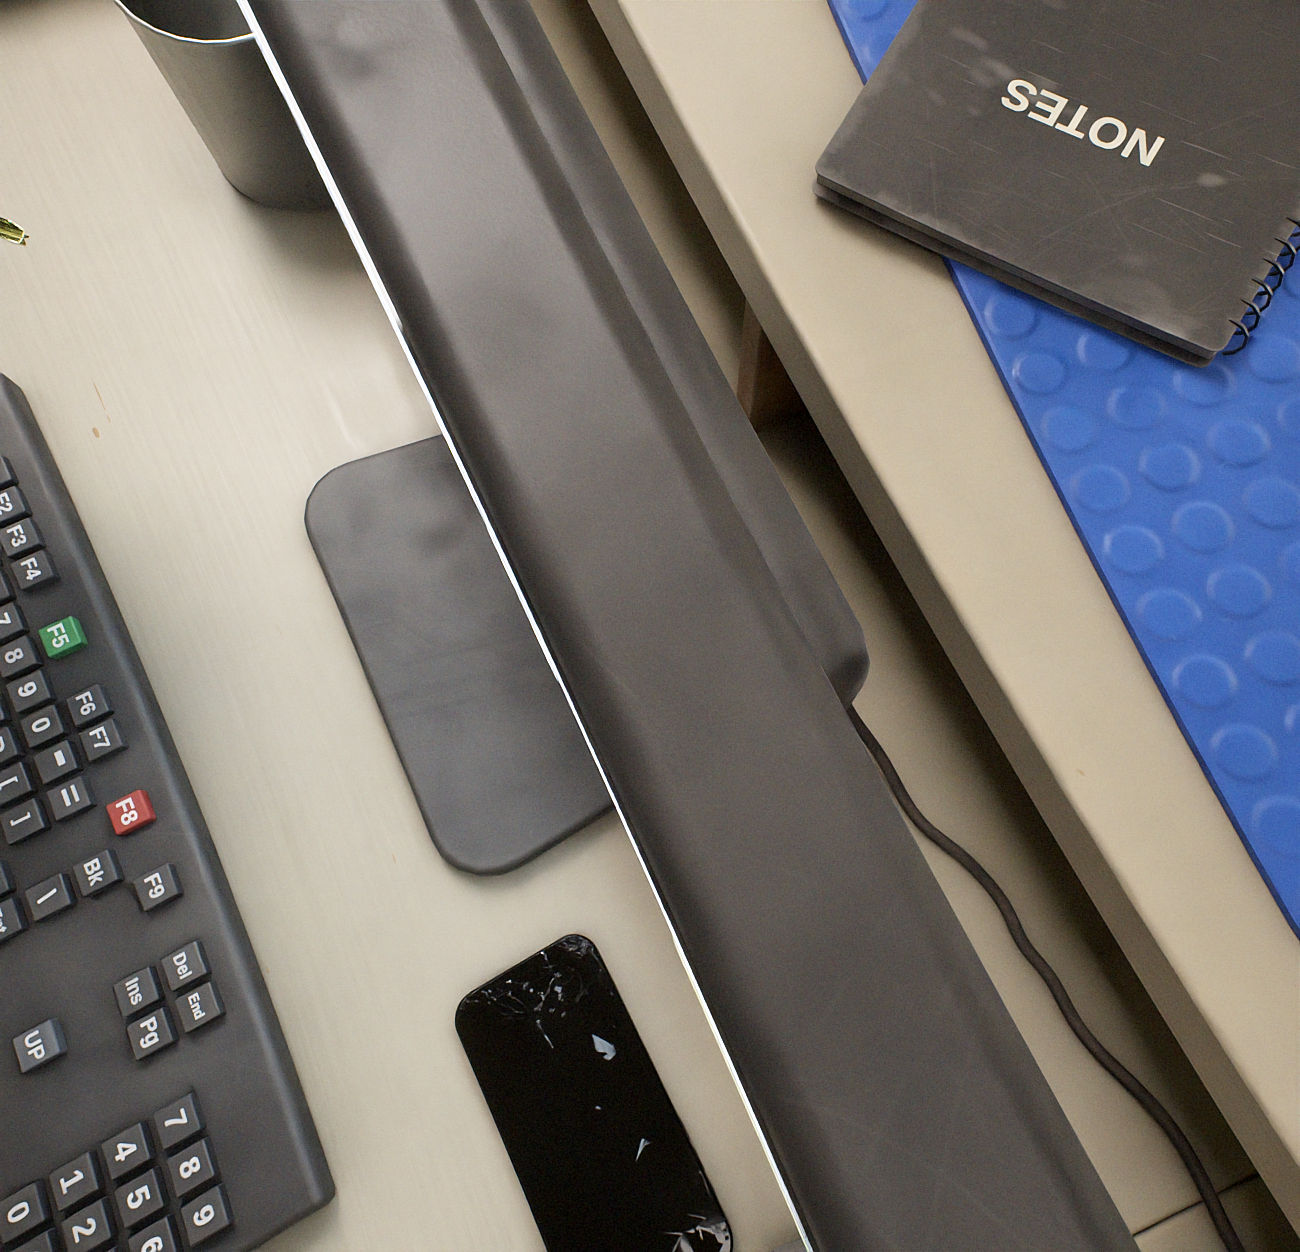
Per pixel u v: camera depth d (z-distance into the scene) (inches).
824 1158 5.39
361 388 24.65
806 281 15.97
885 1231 5.28
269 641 23.02
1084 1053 20.53
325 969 21.16
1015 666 14.30
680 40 17.16
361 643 22.39
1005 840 21.59
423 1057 20.69
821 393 15.91
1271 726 13.85
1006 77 16.11
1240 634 14.18
